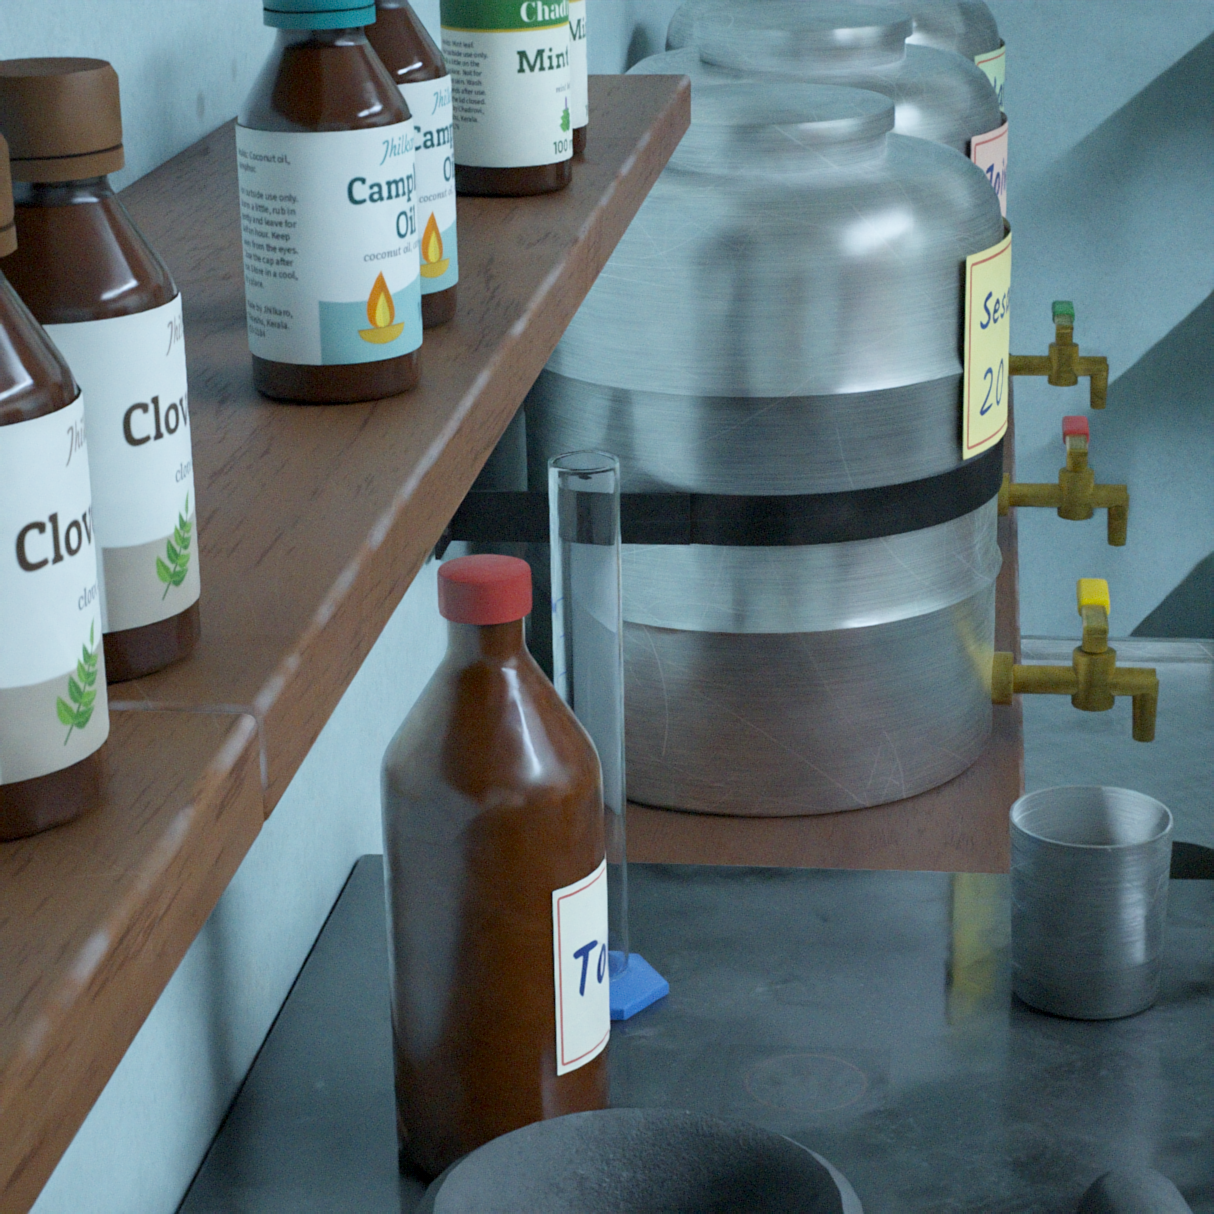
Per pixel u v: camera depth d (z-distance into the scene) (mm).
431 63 791
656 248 1617
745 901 1405
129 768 499
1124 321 3403
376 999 1312
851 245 1608
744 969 1334
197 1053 1174
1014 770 1773
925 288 1636
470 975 1115
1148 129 3330
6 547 453
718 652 1678
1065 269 3393
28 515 454
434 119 794
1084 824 1317
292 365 731
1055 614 3527
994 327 1691
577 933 1124
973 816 1706
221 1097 1213
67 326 514
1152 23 3292
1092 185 3358
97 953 431
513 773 1095
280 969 1313
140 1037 1092
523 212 975
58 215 518
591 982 1138
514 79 987
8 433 448
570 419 1689
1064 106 3333
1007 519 2274
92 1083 428
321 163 712
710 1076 1235
